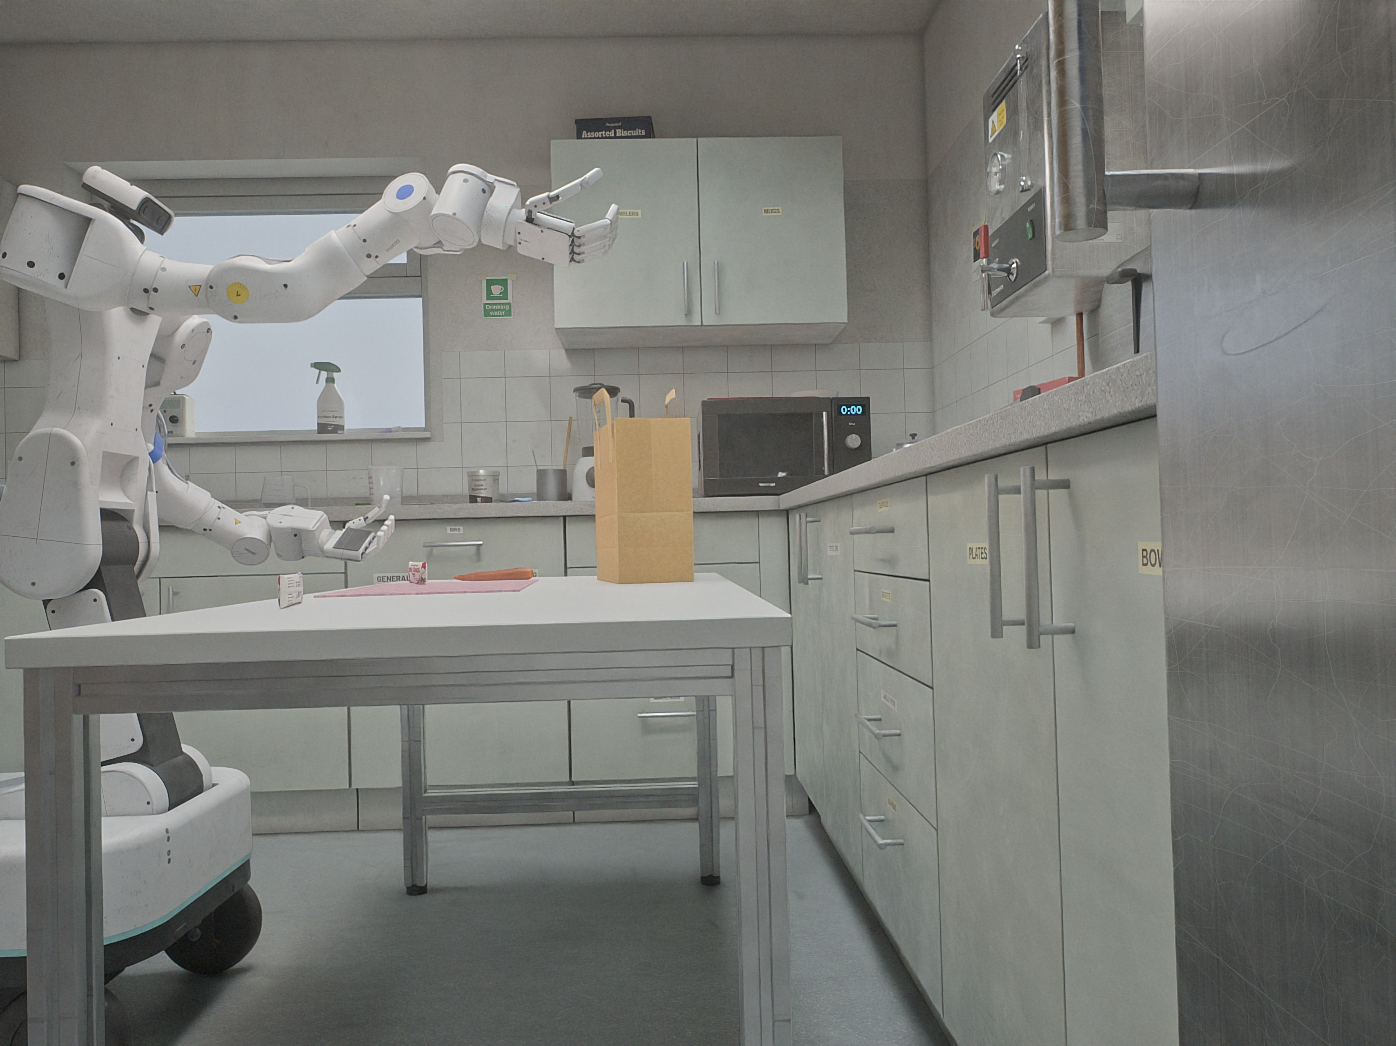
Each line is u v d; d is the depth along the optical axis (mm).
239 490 3256
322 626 936
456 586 1748
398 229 1462
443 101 3301
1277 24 376
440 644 916
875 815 1689
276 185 3439
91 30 3193
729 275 2995
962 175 2965
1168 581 467
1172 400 459
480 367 3287
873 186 3338
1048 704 922
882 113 3344
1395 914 327
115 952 1389
